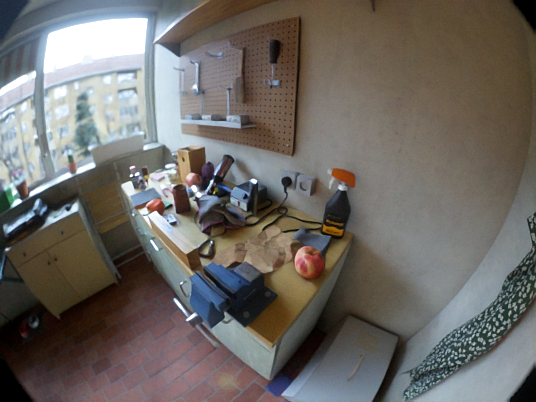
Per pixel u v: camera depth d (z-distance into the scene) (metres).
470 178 0.366
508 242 0.244
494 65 0.168
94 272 1.013
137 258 1.557
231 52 0.721
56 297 0.690
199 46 0.858
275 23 0.542
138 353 0.785
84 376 0.421
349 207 0.623
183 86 1.043
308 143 0.706
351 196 0.672
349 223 0.715
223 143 1.019
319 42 0.511
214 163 1.139
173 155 1.194
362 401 0.417
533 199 0.147
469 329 0.230
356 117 0.555
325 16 0.447
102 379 0.489
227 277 0.375
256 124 0.792
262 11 0.562
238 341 0.621
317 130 0.663
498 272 0.251
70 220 0.810
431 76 0.345
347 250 0.726
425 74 0.355
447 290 0.491
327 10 0.430
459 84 0.293
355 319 0.811
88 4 0.397
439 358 0.252
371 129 0.539
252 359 0.651
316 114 0.640
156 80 1.321
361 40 0.427
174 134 1.368
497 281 0.239
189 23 0.659
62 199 0.933
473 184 0.363
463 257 0.430
